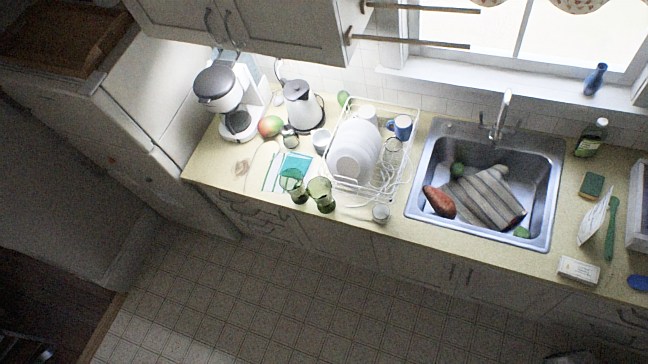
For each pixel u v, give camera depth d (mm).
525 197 1815
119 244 2602
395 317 2371
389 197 1724
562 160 1669
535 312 1972
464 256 1559
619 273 1443
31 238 2058
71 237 2269
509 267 1514
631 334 1772
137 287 2727
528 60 1554
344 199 1755
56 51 1612
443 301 2368
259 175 1883
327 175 1793
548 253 1514
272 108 2056
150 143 1784
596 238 1510
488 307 2314
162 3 1397
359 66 1795
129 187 2446
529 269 1499
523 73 1597
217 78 1743
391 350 2293
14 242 1984
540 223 1594
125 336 2585
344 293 2483
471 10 1219
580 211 1566
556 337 2190
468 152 1850
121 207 2548
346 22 1248
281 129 1834
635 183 1499
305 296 2514
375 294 2450
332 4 1133
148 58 1667
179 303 2627
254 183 1867
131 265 2713
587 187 1572
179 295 2652
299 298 2514
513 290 1838
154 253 2825
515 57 1567
